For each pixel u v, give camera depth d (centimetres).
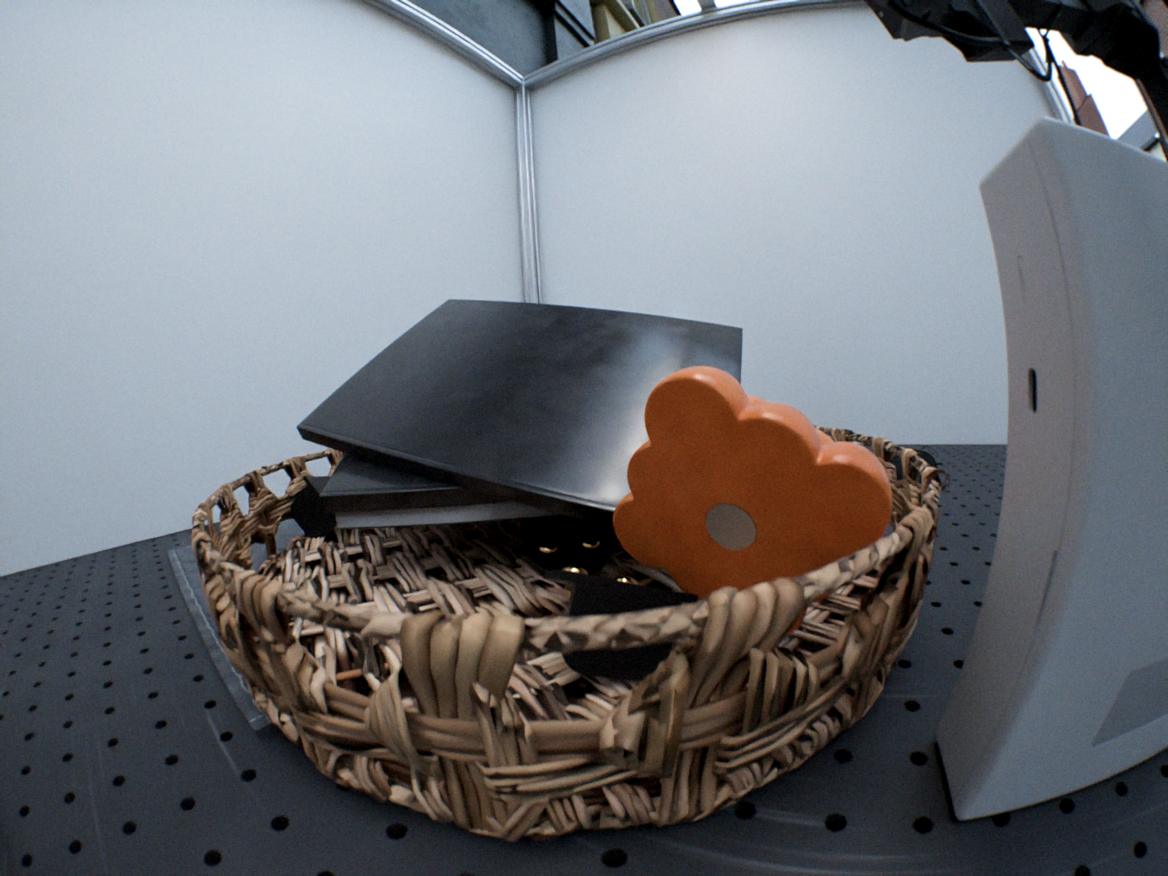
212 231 34.1
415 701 10.6
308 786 8.2
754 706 6.5
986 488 27.6
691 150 65.5
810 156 54.5
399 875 5.9
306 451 48.0
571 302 84.1
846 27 42.0
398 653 13.2
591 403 20.5
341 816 7.4
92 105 14.3
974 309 44.5
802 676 6.8
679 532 12.1
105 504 25.3
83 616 13.2
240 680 12.1
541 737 6.5
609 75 70.2
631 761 6.4
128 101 18.5
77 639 11.1
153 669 11.4
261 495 21.9
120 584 18.7
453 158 66.8
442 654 6.0
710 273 68.4
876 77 43.0
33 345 16.9
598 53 67.9
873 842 5.1
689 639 13.7
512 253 83.0
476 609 17.0
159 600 17.9
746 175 61.4
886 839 5.0
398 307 60.0
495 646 5.9
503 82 76.6
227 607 9.5
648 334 25.5
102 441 25.2
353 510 17.7
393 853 6.6
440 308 31.2
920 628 12.9
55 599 13.5
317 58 39.3
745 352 67.5
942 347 48.9
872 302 54.4
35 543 17.1
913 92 40.0
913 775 6.5
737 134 60.3
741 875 5.6
